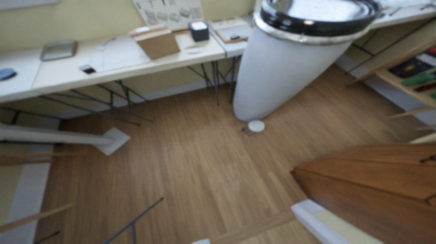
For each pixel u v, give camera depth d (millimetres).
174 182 936
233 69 752
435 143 584
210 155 1031
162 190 911
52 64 547
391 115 1187
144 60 543
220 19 722
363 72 1377
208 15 705
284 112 1228
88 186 934
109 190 918
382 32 1136
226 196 884
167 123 1193
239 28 672
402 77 1049
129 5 568
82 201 886
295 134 1109
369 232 499
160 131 1152
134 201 880
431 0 733
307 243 753
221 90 1392
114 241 776
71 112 1178
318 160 848
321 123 1159
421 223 324
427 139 771
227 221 814
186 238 776
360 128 1126
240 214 831
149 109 1281
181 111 1260
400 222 371
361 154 735
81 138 844
